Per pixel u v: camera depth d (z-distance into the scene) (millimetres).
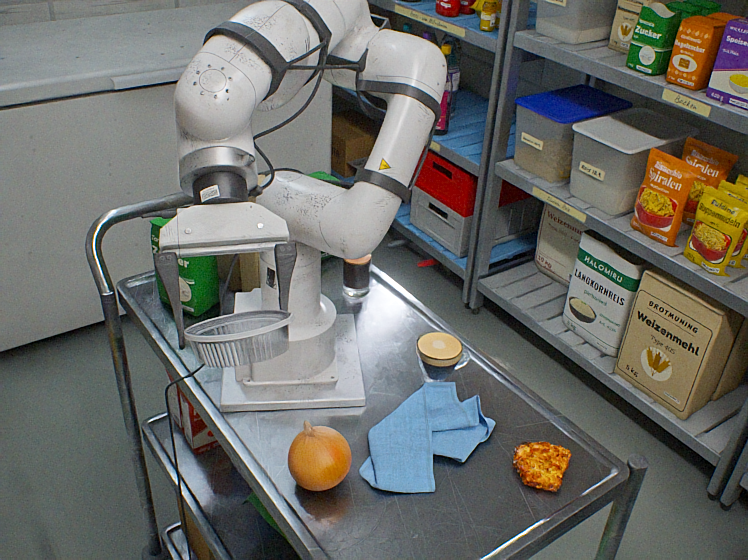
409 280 2796
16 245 2149
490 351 2458
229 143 715
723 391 2054
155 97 2170
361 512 846
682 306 1886
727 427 1975
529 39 2032
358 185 838
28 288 2235
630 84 1801
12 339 2286
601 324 2183
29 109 1988
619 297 2096
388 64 848
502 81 2162
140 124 2184
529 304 2417
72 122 2069
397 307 1186
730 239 1721
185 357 1060
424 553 803
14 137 2001
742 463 1835
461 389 1029
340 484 878
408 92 830
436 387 1021
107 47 2235
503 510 857
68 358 2336
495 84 2190
